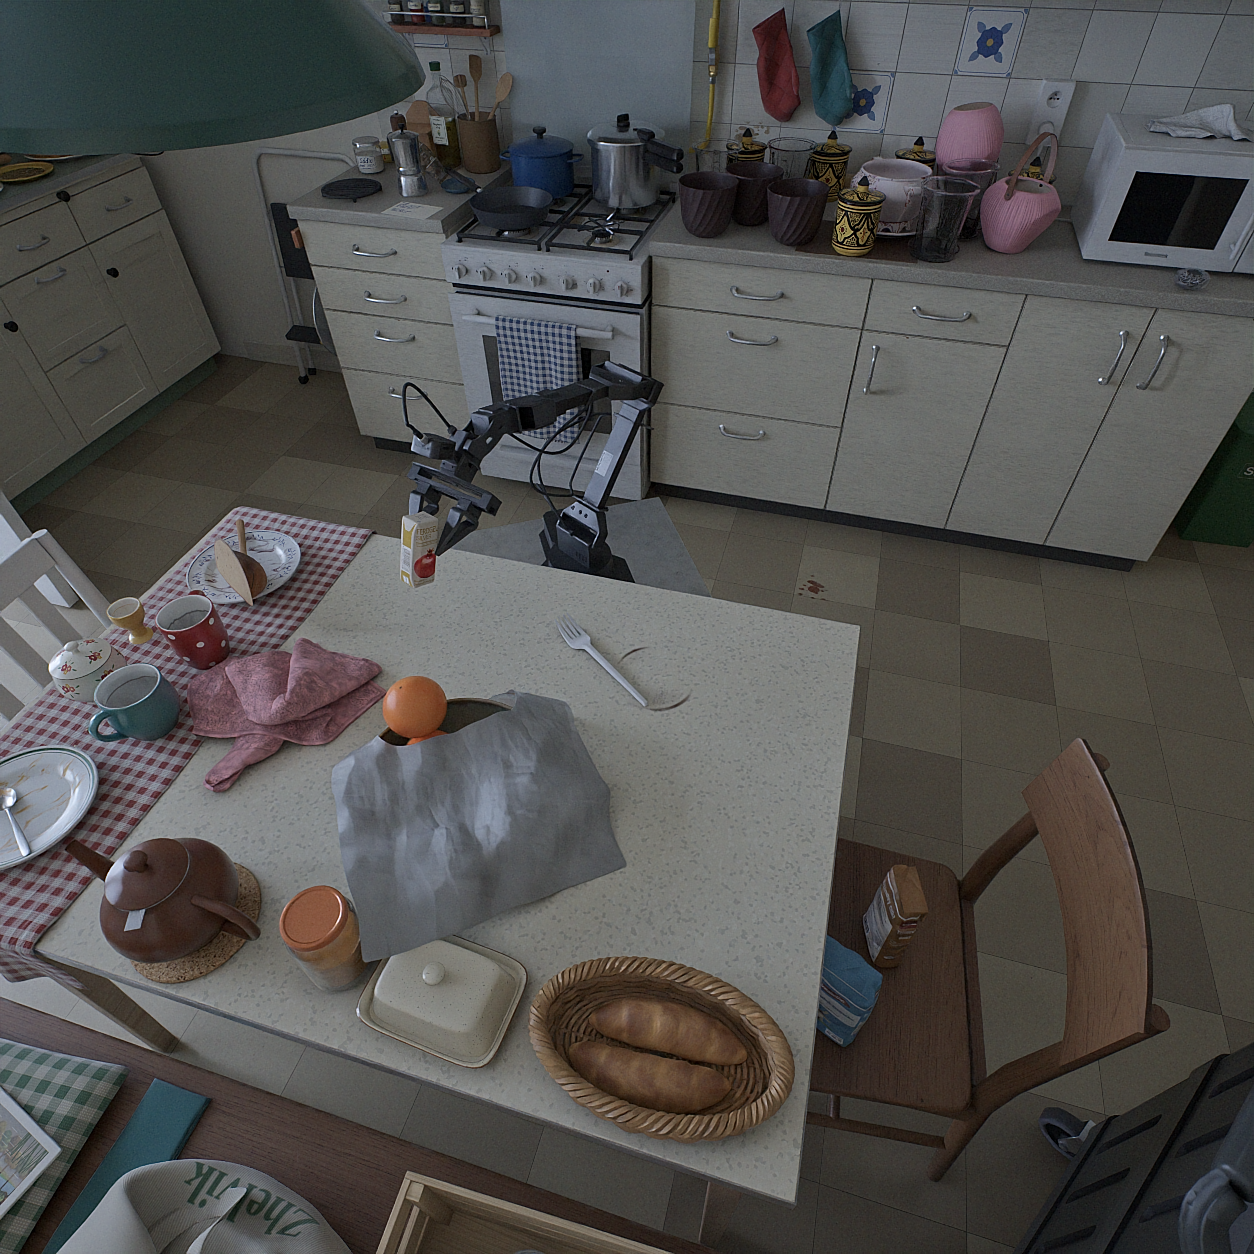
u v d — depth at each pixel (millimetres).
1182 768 1974
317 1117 1051
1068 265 1967
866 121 2270
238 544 1404
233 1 458
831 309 2108
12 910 942
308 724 1129
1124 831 925
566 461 2593
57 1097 1032
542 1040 784
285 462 2950
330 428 3117
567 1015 851
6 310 2509
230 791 1062
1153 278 1908
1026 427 2186
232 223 3083
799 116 2307
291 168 2858
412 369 2625
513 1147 1413
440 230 2235
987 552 2565
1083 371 2041
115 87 439
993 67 2107
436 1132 1430
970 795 1922
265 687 1108
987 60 2100
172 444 3040
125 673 1110
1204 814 1882
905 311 2059
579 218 2361
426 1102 1463
